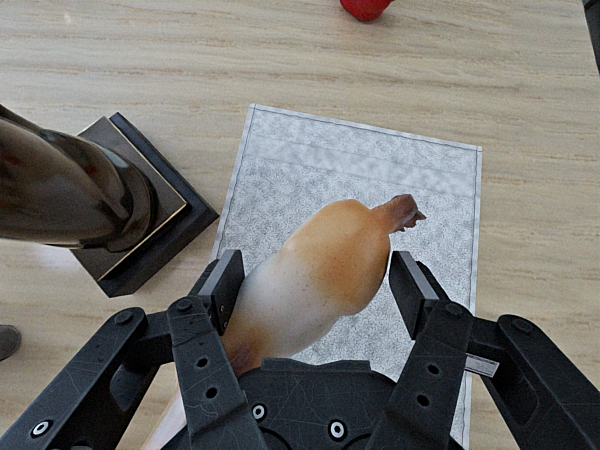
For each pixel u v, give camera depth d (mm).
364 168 324
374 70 358
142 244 246
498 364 79
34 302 282
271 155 323
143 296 288
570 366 66
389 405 54
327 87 349
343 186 319
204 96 339
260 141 326
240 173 316
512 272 311
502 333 78
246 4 371
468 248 310
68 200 164
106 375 68
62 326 279
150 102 334
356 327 287
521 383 81
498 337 79
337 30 368
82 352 73
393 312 292
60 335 277
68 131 322
